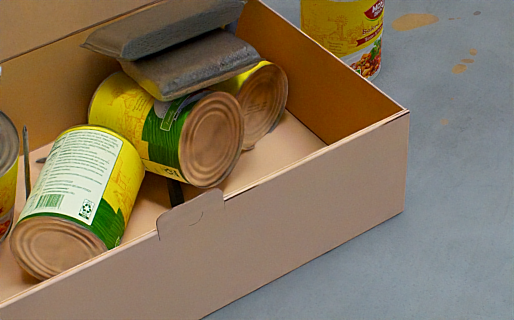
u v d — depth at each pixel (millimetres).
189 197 697
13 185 628
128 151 657
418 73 803
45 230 596
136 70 662
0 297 629
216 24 682
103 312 545
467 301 596
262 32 753
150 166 670
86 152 635
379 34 771
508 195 672
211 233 559
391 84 793
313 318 597
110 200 618
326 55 671
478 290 603
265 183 561
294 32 701
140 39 654
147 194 703
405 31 858
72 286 517
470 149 717
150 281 553
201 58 642
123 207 630
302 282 622
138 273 542
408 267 625
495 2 889
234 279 599
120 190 632
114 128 674
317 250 633
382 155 614
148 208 690
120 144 654
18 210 700
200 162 661
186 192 701
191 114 639
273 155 728
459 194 678
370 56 777
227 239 571
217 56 639
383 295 607
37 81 721
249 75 692
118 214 621
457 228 650
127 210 638
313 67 698
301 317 598
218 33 685
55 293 512
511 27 852
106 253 521
